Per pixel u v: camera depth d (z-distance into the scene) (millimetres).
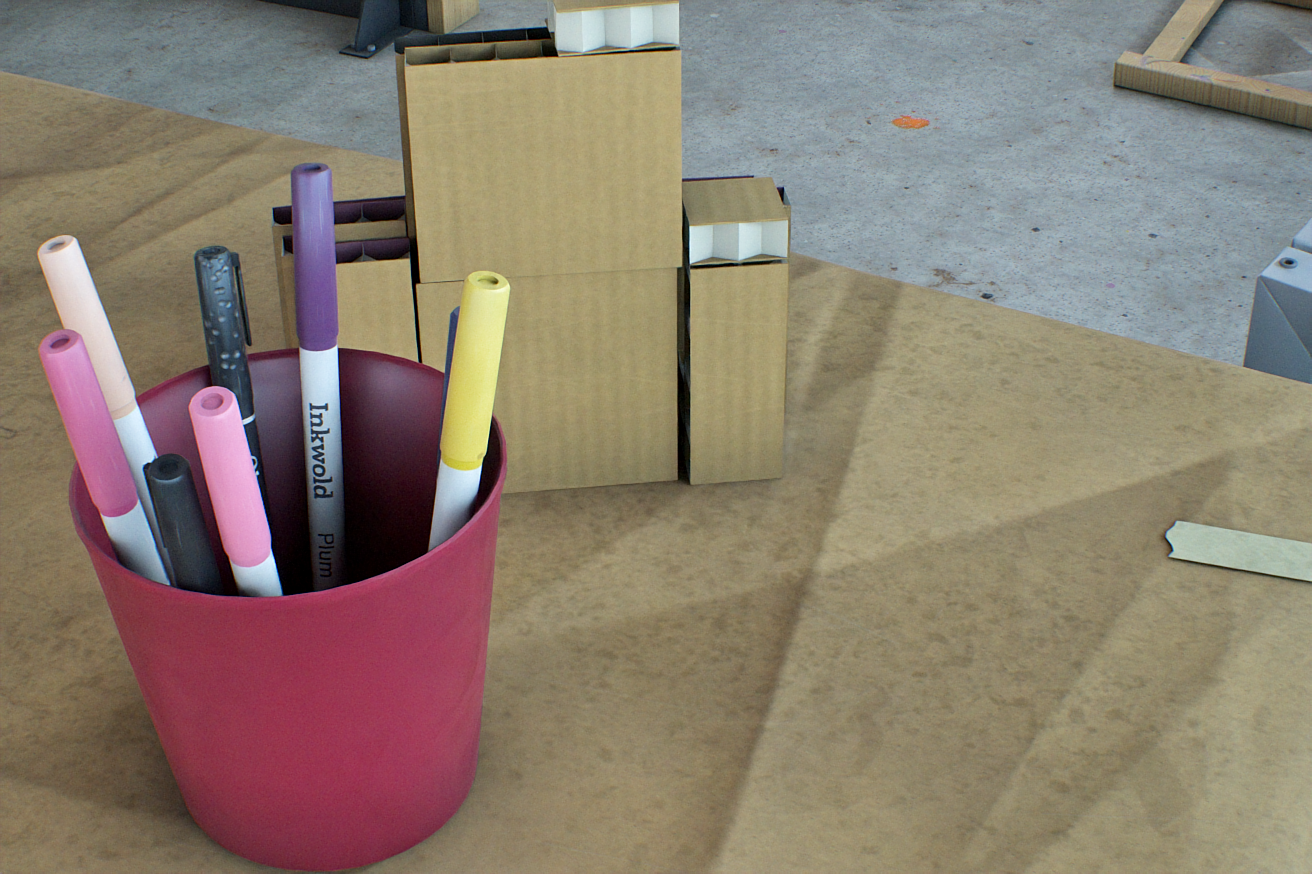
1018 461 801
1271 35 3489
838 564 747
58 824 635
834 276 927
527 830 634
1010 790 645
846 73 3333
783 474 796
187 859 623
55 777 654
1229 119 3186
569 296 743
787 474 796
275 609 538
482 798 646
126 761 661
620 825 636
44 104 1110
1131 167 3036
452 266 730
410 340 744
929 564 746
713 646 709
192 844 628
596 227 727
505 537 764
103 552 554
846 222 2890
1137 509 772
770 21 3526
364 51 3432
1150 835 625
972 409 833
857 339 881
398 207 753
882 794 645
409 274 729
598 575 744
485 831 634
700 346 757
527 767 659
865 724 673
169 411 630
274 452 655
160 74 3391
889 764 657
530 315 746
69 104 1109
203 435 501
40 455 814
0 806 642
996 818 634
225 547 534
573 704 685
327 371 627
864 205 2933
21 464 809
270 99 3286
